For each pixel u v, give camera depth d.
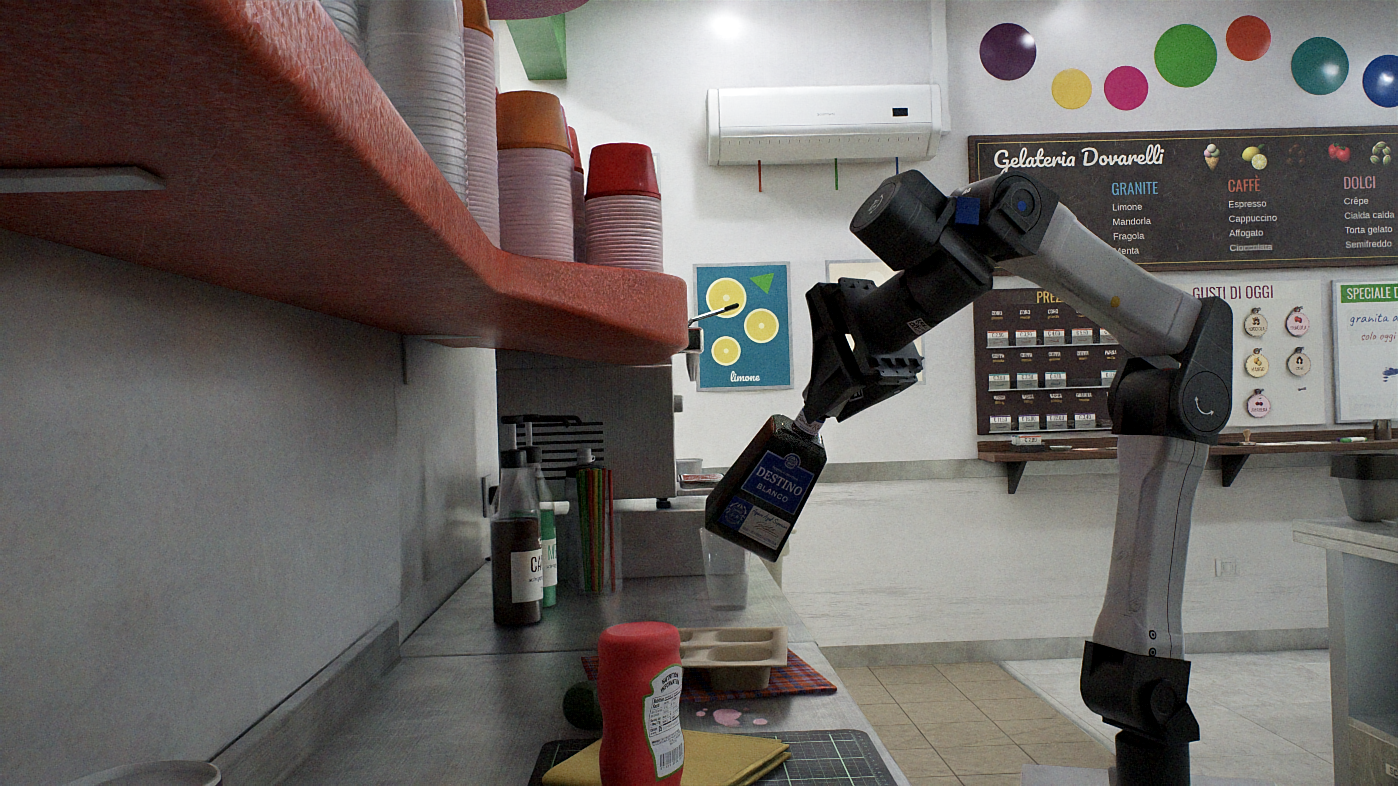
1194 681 4.871
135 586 0.774
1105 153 5.344
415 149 0.601
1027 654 5.340
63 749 0.676
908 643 5.318
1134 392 1.052
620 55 5.294
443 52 1.041
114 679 0.741
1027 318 5.333
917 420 5.333
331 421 1.256
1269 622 5.389
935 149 5.194
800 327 5.316
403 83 1.025
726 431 5.298
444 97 1.042
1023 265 0.994
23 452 0.642
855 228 0.942
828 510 5.313
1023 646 5.339
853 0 5.338
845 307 1.003
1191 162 5.359
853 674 5.166
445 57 1.043
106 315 0.744
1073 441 5.339
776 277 5.306
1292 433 5.380
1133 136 5.350
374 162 0.494
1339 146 5.387
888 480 5.320
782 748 0.976
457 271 0.874
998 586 5.341
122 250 0.718
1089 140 5.342
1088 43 5.380
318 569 1.191
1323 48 5.417
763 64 5.319
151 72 0.345
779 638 1.325
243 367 0.990
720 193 5.306
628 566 2.041
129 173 0.469
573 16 5.287
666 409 2.066
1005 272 5.322
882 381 1.010
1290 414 5.378
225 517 0.939
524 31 4.597
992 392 5.325
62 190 0.494
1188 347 1.016
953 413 5.340
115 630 0.744
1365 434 5.393
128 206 0.563
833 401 1.015
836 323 1.008
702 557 2.047
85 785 0.522
